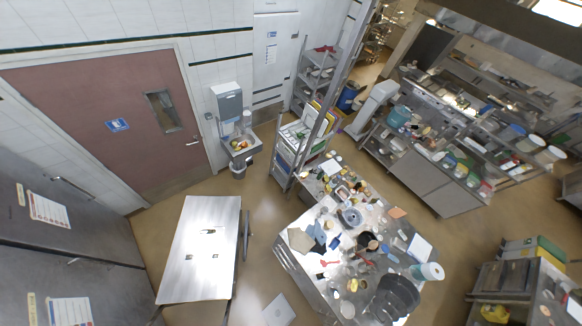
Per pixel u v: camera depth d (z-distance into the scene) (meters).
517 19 3.053
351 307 1.617
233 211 1.908
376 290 1.665
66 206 1.434
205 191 2.908
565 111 5.236
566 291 2.062
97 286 1.303
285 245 1.876
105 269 1.474
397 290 1.603
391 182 3.701
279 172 3.047
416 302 1.577
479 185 2.824
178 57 1.513
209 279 1.546
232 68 1.896
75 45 1.123
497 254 3.037
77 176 1.690
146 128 1.776
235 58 1.840
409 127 3.384
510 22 3.083
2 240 0.904
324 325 2.073
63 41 1.083
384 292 1.609
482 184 2.845
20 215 1.044
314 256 1.815
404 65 5.048
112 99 1.438
